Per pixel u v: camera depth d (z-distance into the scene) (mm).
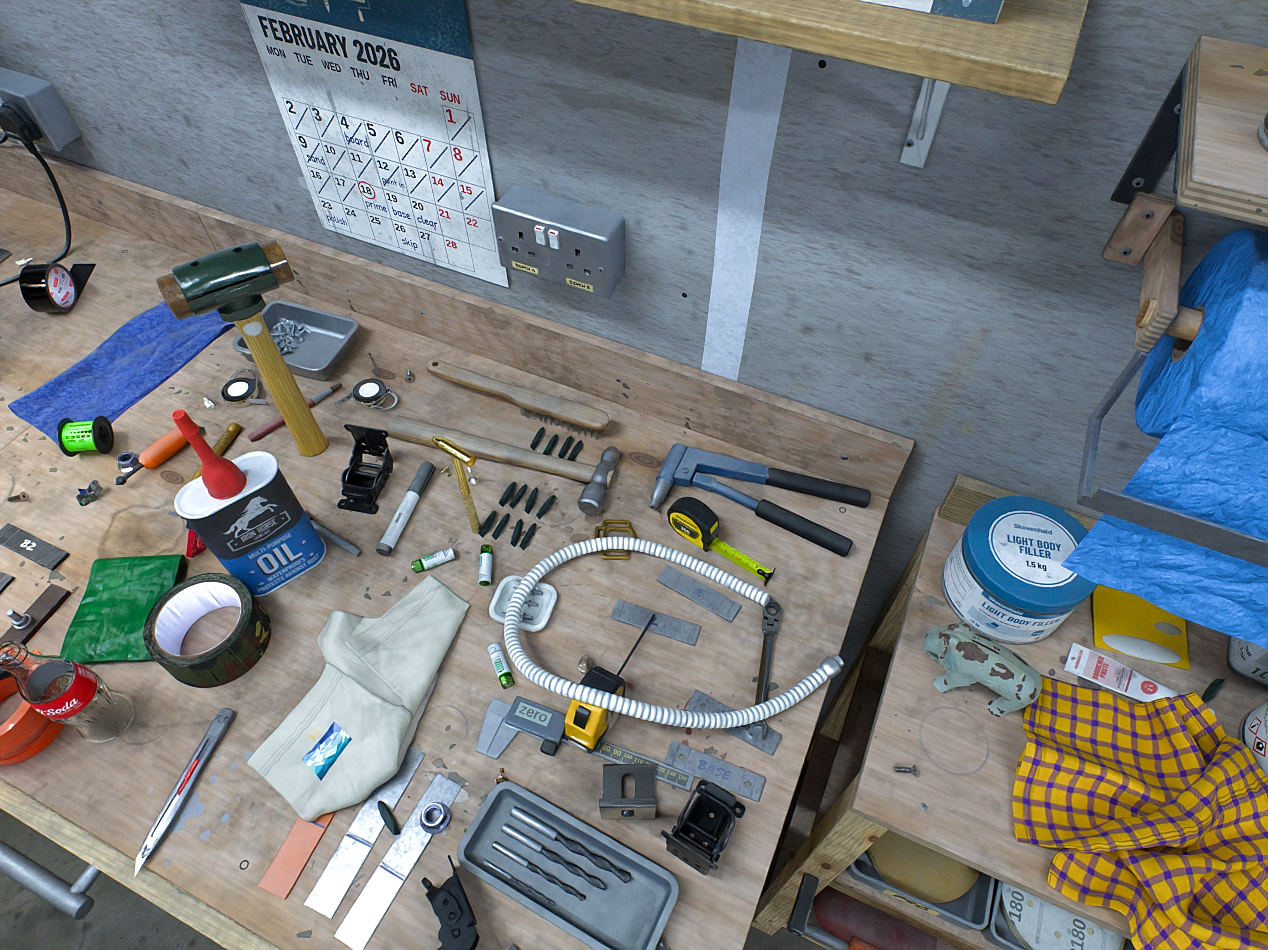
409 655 855
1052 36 472
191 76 1000
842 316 845
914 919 1028
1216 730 809
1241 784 756
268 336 882
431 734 817
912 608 909
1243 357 511
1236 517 578
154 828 753
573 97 787
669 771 793
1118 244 655
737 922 717
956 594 891
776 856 1575
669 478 990
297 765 795
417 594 911
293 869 738
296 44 883
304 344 1155
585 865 742
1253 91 494
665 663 866
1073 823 764
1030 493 918
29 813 768
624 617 896
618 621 896
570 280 913
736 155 757
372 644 867
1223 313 530
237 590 852
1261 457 541
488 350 1129
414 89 859
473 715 830
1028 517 871
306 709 829
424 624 882
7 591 912
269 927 712
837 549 937
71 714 747
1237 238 555
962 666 803
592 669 794
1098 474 856
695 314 934
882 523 1072
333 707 825
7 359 1136
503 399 1097
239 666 841
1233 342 511
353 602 908
